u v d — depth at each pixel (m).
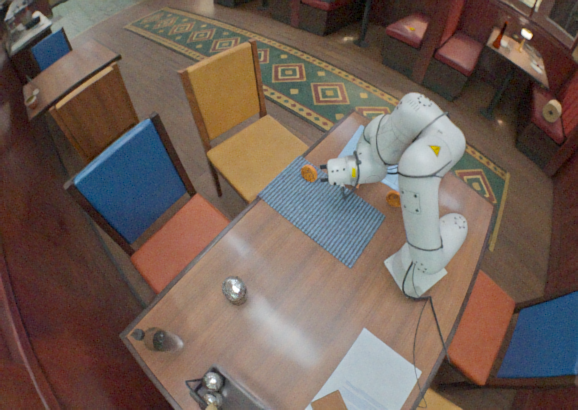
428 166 0.398
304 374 0.604
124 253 1.511
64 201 1.285
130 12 3.876
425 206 0.423
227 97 1.242
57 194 1.218
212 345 0.630
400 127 0.496
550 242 1.649
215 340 0.637
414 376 0.596
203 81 1.096
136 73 2.592
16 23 3.901
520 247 1.624
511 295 1.433
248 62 1.204
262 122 1.455
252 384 0.585
